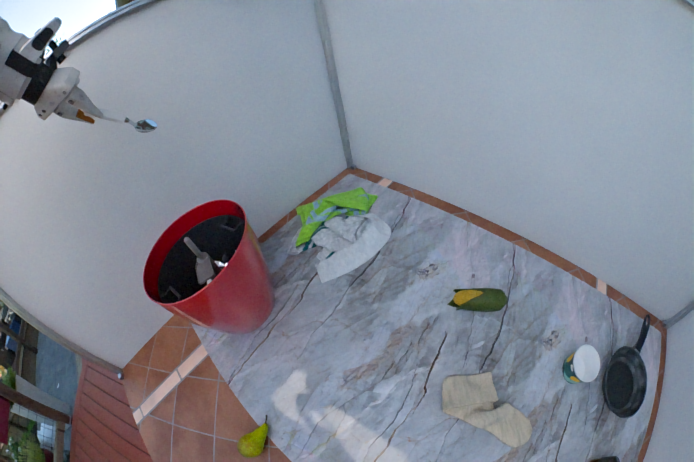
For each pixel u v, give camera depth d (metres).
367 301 0.615
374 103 0.733
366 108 0.770
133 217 0.463
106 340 0.460
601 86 0.242
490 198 0.670
